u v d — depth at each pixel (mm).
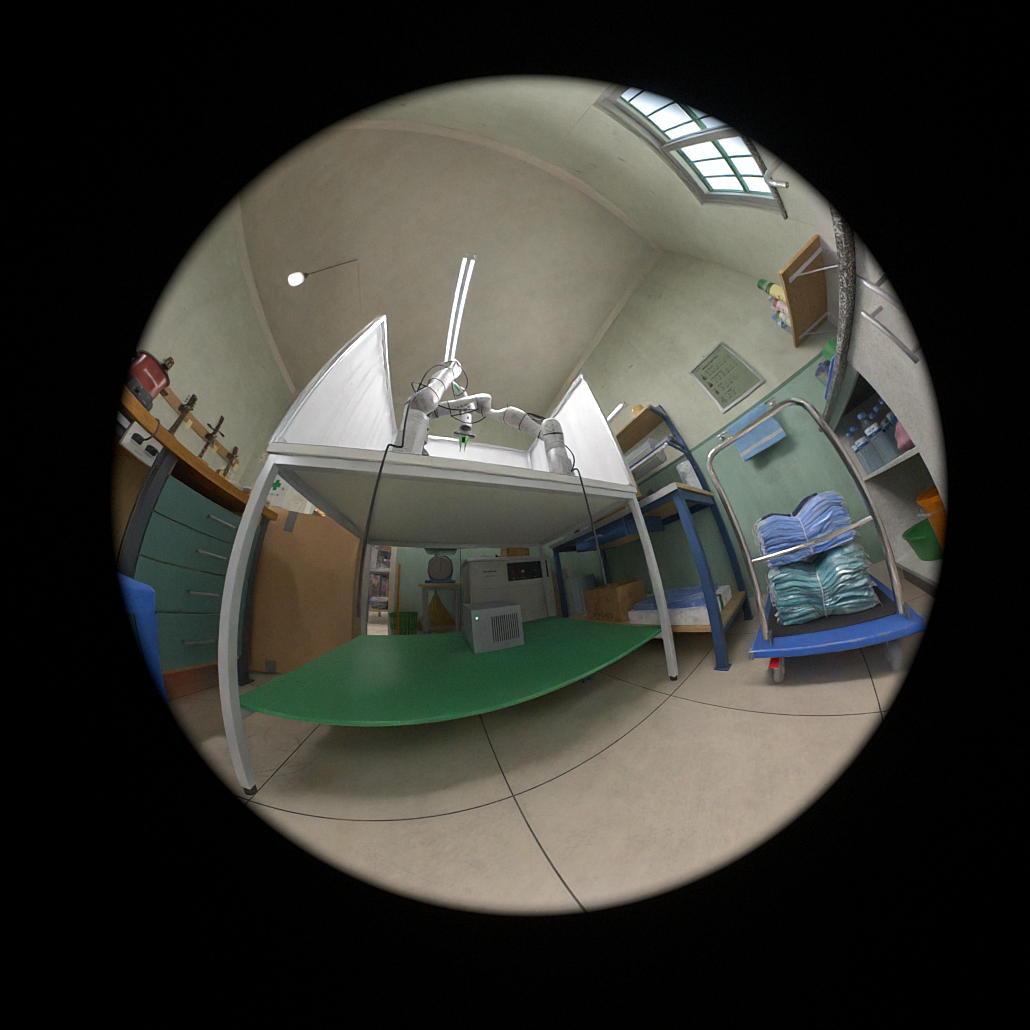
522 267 1310
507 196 700
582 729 381
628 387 1695
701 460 1085
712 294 793
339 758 167
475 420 2939
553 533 1361
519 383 2660
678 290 1032
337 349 1563
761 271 392
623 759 237
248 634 323
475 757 292
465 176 497
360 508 650
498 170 487
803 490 517
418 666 516
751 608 680
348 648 566
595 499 855
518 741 359
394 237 812
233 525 355
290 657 464
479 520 924
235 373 734
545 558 1730
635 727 334
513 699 342
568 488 671
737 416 842
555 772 237
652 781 153
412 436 519
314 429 486
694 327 1001
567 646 670
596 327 1945
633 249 1091
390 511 711
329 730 244
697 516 1096
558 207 800
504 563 1560
